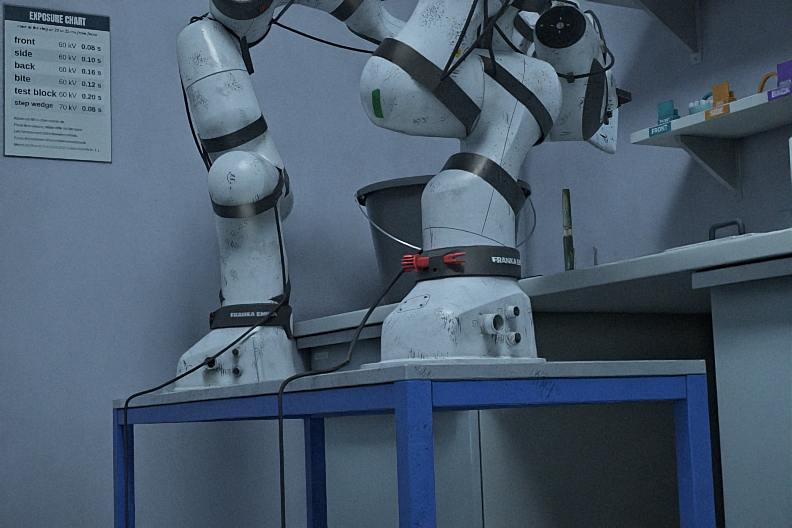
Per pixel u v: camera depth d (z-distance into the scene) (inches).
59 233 102.61
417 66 61.57
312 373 61.58
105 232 104.39
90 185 104.25
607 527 95.25
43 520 99.48
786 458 66.25
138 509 103.08
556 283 80.16
